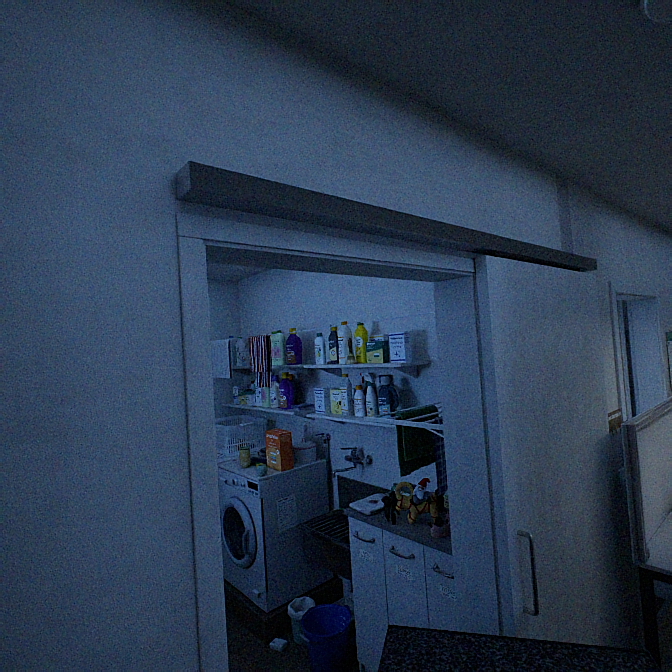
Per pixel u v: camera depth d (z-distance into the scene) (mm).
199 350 766
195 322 765
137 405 701
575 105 1336
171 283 751
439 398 2377
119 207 704
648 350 2853
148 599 691
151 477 707
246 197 789
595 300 1952
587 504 1733
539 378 1532
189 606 733
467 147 1425
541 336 1566
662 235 3078
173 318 749
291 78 958
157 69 761
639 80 1224
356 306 2865
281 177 921
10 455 590
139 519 691
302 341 3339
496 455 1339
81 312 658
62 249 647
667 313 3017
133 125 727
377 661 2219
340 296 2985
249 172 870
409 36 989
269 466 2862
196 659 734
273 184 831
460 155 1393
